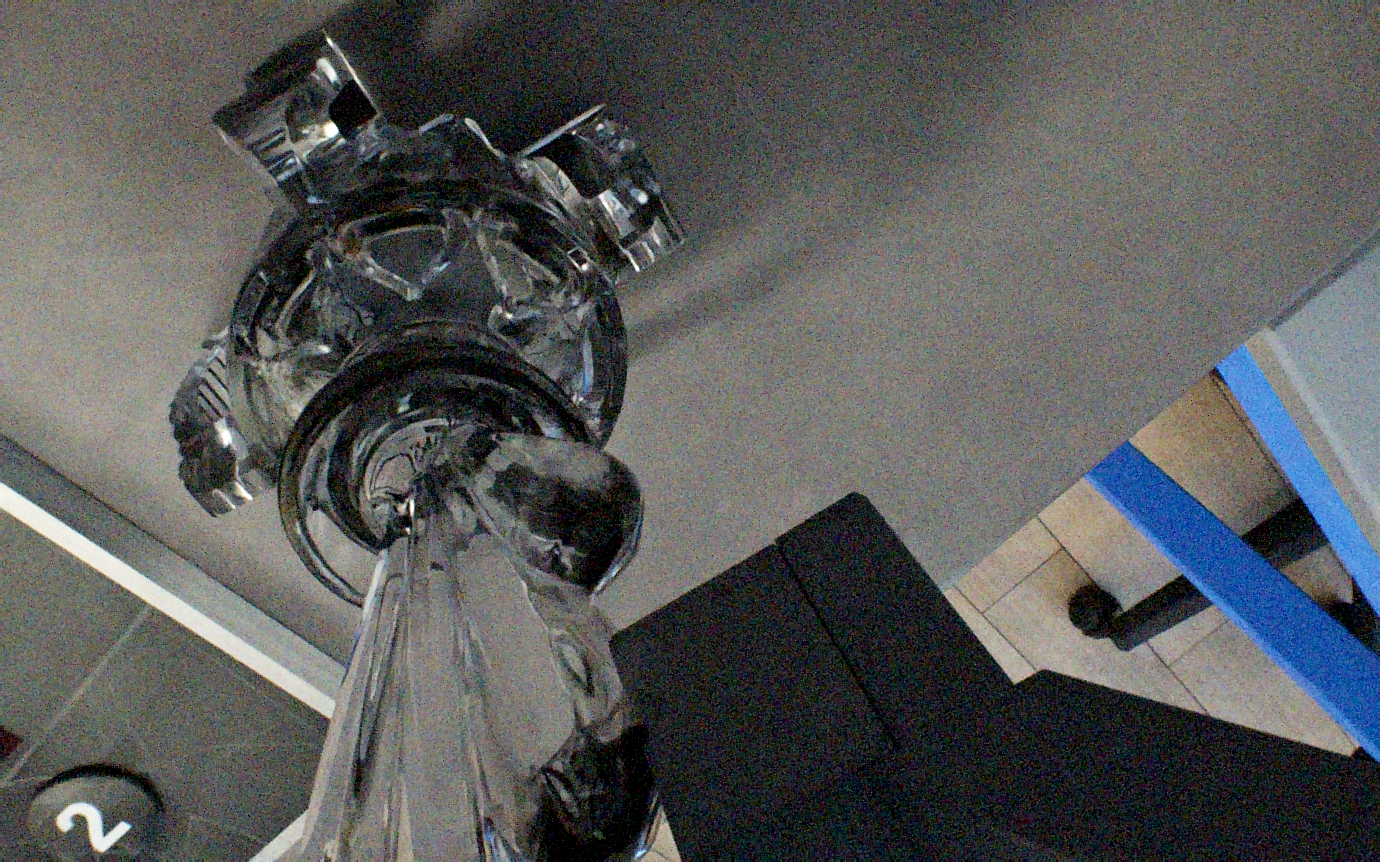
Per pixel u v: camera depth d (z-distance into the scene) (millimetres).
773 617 54
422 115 165
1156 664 1534
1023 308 199
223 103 158
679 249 181
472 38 162
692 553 206
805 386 196
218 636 187
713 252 183
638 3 164
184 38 154
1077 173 190
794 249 185
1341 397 251
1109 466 805
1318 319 240
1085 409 211
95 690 187
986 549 220
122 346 170
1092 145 188
